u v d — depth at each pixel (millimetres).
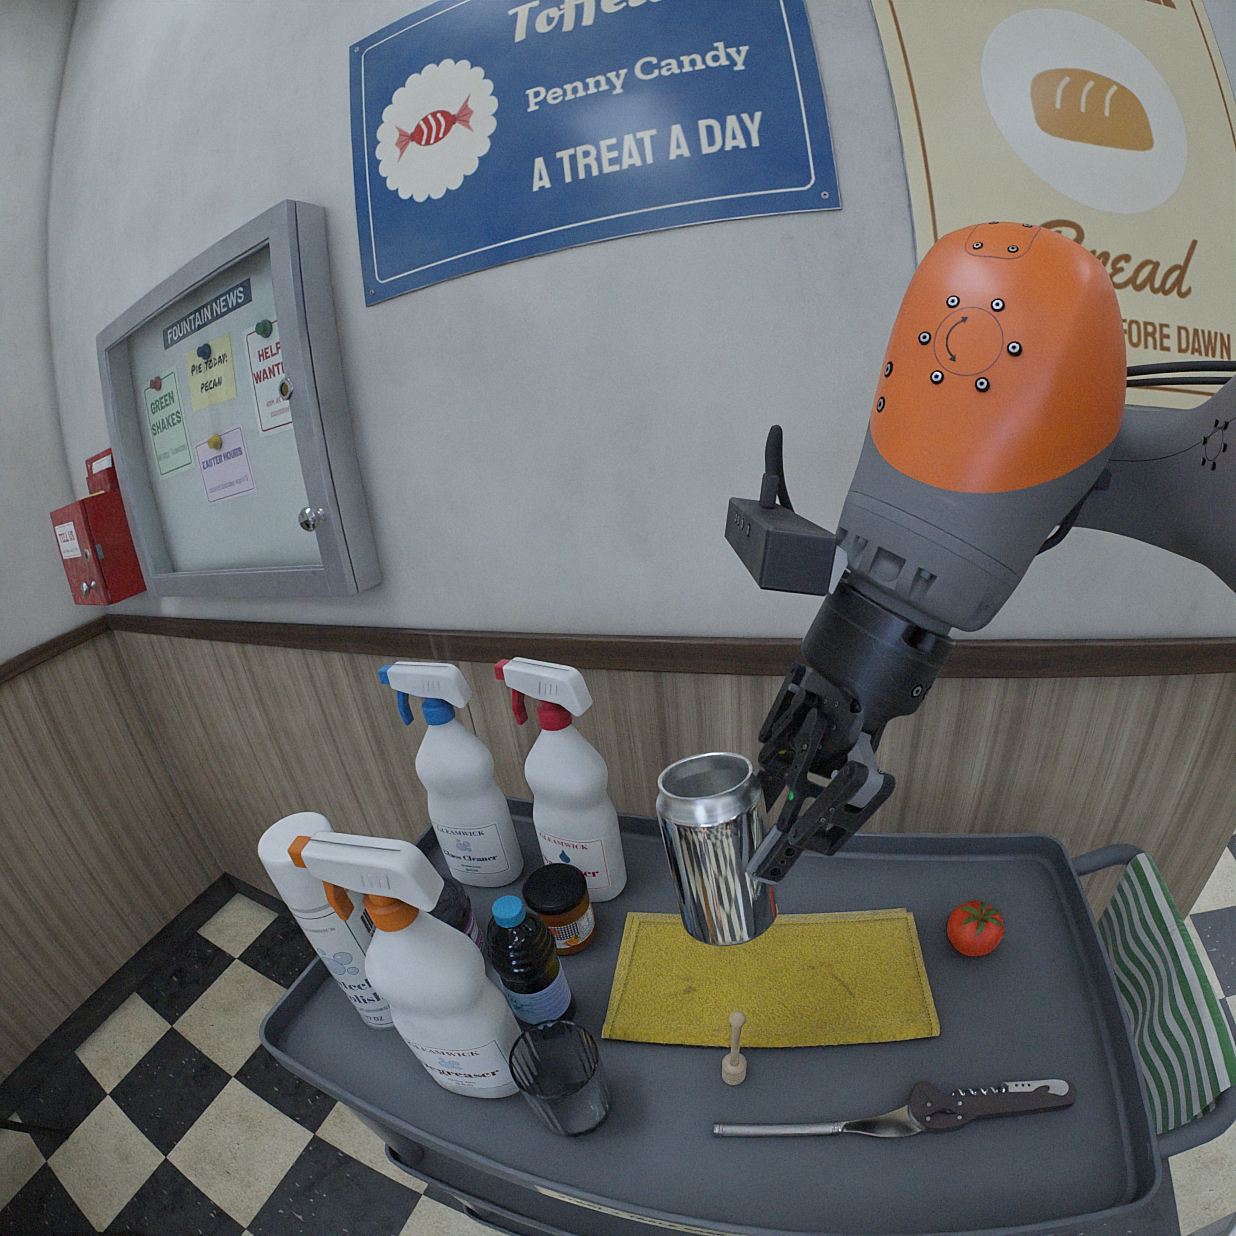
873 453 254
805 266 496
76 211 767
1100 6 258
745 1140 312
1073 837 605
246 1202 594
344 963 387
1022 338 187
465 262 591
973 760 617
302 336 619
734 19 406
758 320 530
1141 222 356
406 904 307
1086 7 266
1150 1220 330
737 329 540
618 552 669
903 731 633
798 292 508
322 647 874
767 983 444
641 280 549
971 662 567
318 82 544
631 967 479
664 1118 339
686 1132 325
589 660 716
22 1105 553
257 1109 830
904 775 653
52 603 1026
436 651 792
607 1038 416
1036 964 394
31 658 953
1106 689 533
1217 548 170
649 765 763
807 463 568
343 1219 619
